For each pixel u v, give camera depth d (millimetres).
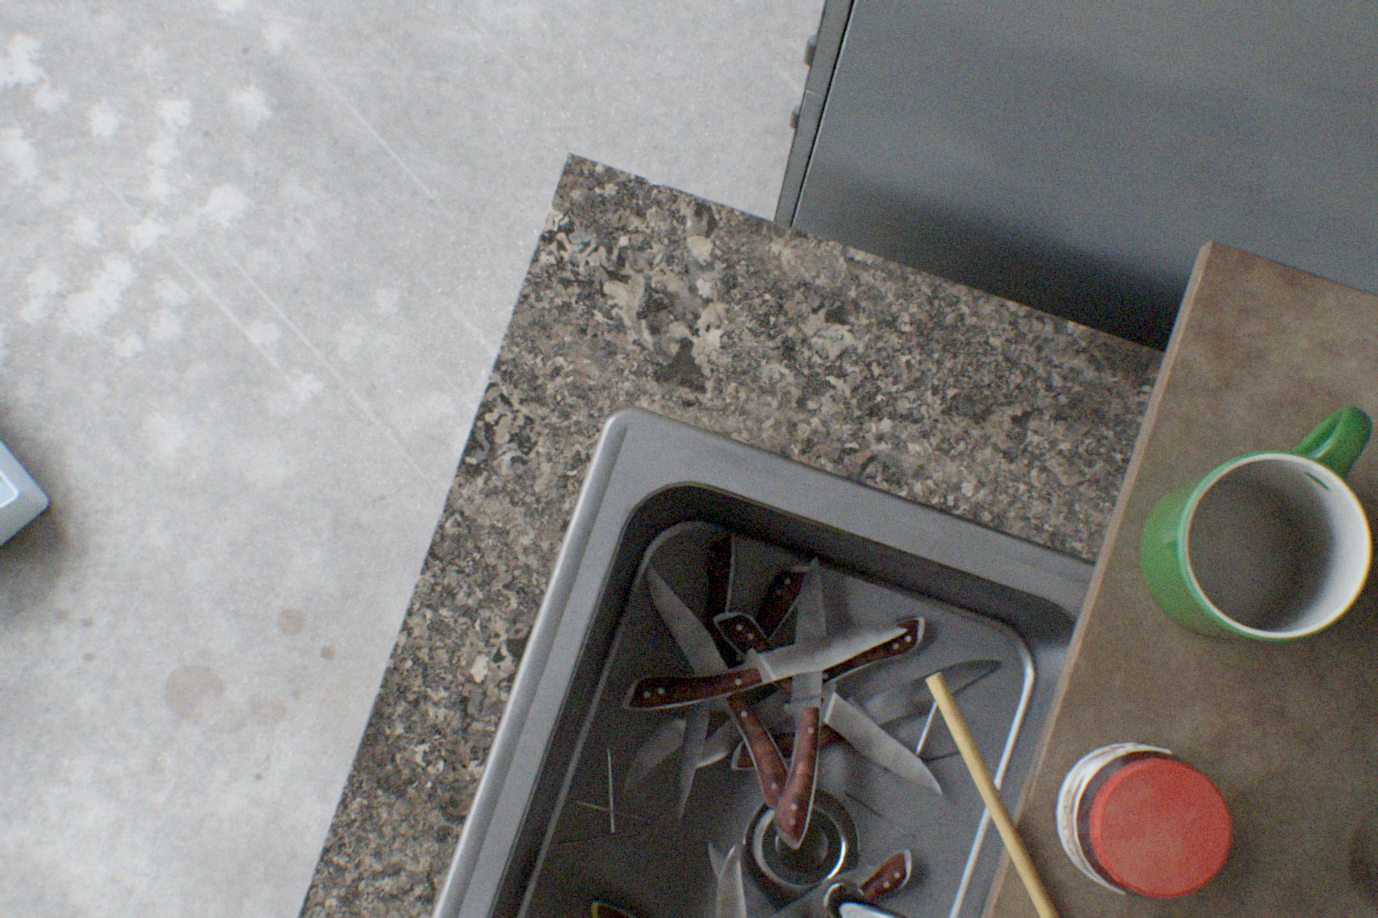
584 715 1804
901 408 1661
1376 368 1049
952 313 1667
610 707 1811
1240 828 1030
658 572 1820
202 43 2543
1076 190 1580
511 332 1666
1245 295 1052
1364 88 1183
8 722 2477
